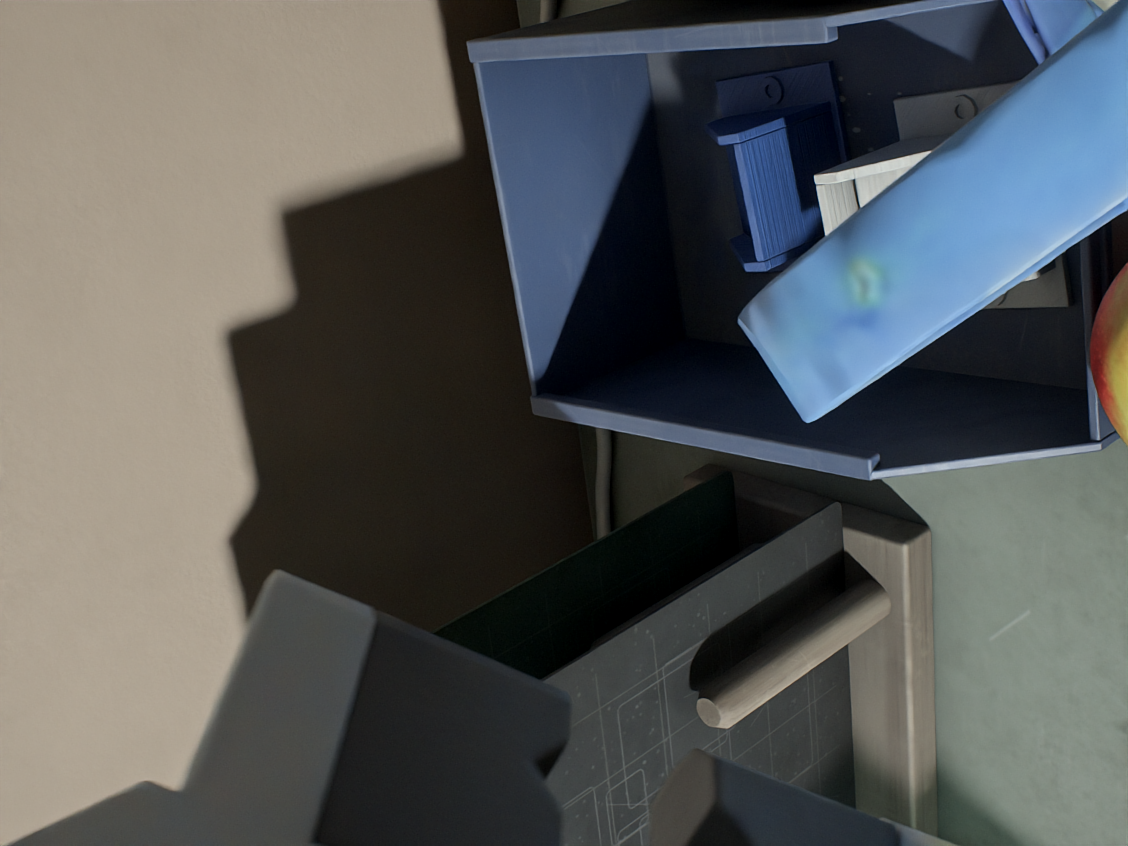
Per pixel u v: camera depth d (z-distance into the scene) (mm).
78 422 499
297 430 559
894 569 512
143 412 515
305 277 550
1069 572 480
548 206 509
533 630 497
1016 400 450
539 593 495
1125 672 478
